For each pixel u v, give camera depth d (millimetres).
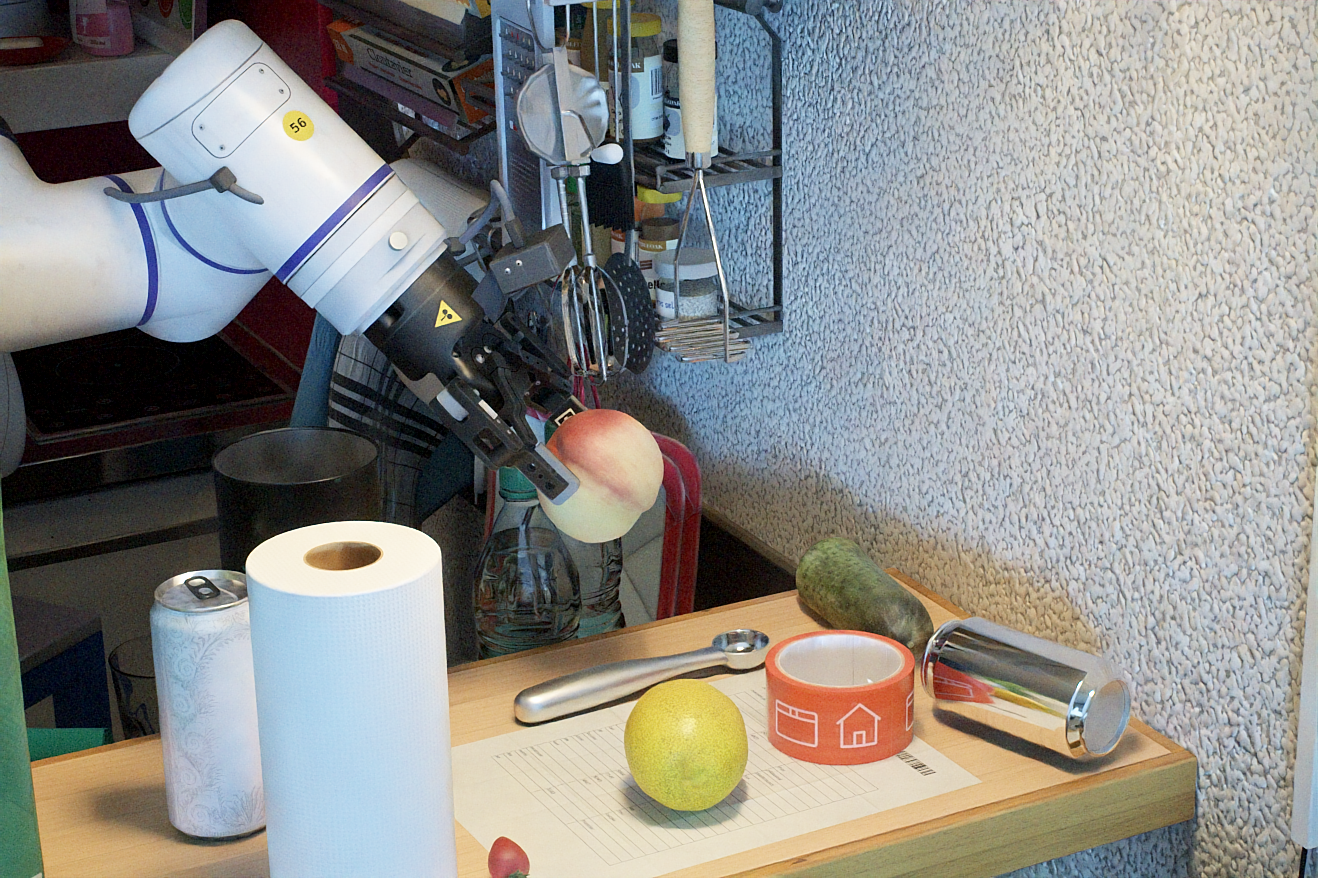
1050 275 1659
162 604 1477
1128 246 1580
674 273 1825
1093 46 1576
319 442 1612
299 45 2843
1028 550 1738
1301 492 1473
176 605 1483
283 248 1591
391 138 2663
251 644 1487
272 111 1577
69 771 1611
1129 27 1541
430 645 1374
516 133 1899
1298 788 1505
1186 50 1497
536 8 1815
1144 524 1615
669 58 1896
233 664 1481
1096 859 1729
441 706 1395
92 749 1640
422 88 2320
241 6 3003
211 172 1581
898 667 1633
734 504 2121
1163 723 1633
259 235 1593
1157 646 1625
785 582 2046
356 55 2455
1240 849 1584
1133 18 1536
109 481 2806
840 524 1966
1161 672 1626
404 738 1373
